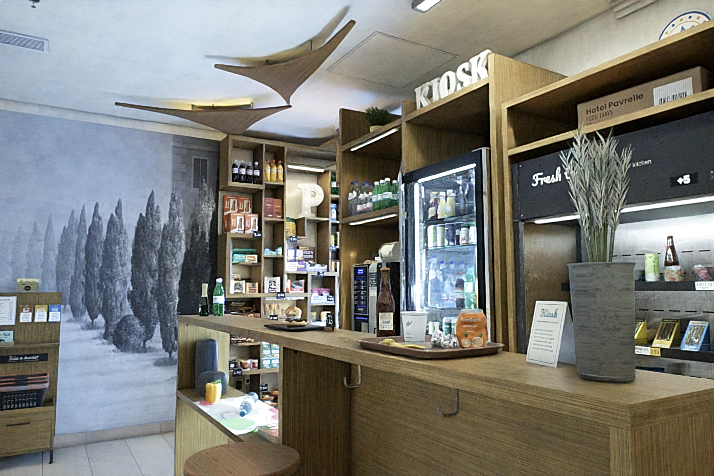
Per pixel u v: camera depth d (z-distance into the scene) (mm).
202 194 5176
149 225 4896
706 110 1964
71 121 4633
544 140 2440
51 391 4311
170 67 3764
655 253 2416
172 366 4896
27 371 4238
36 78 3954
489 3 2930
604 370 916
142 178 4899
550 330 1126
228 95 4314
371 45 3422
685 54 2052
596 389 851
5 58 3610
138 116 4832
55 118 4570
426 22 3137
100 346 4602
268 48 3471
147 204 4902
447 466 1467
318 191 5564
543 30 3239
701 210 2275
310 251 5650
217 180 5265
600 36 3041
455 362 1164
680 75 2071
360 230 4201
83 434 4469
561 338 1146
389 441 1714
